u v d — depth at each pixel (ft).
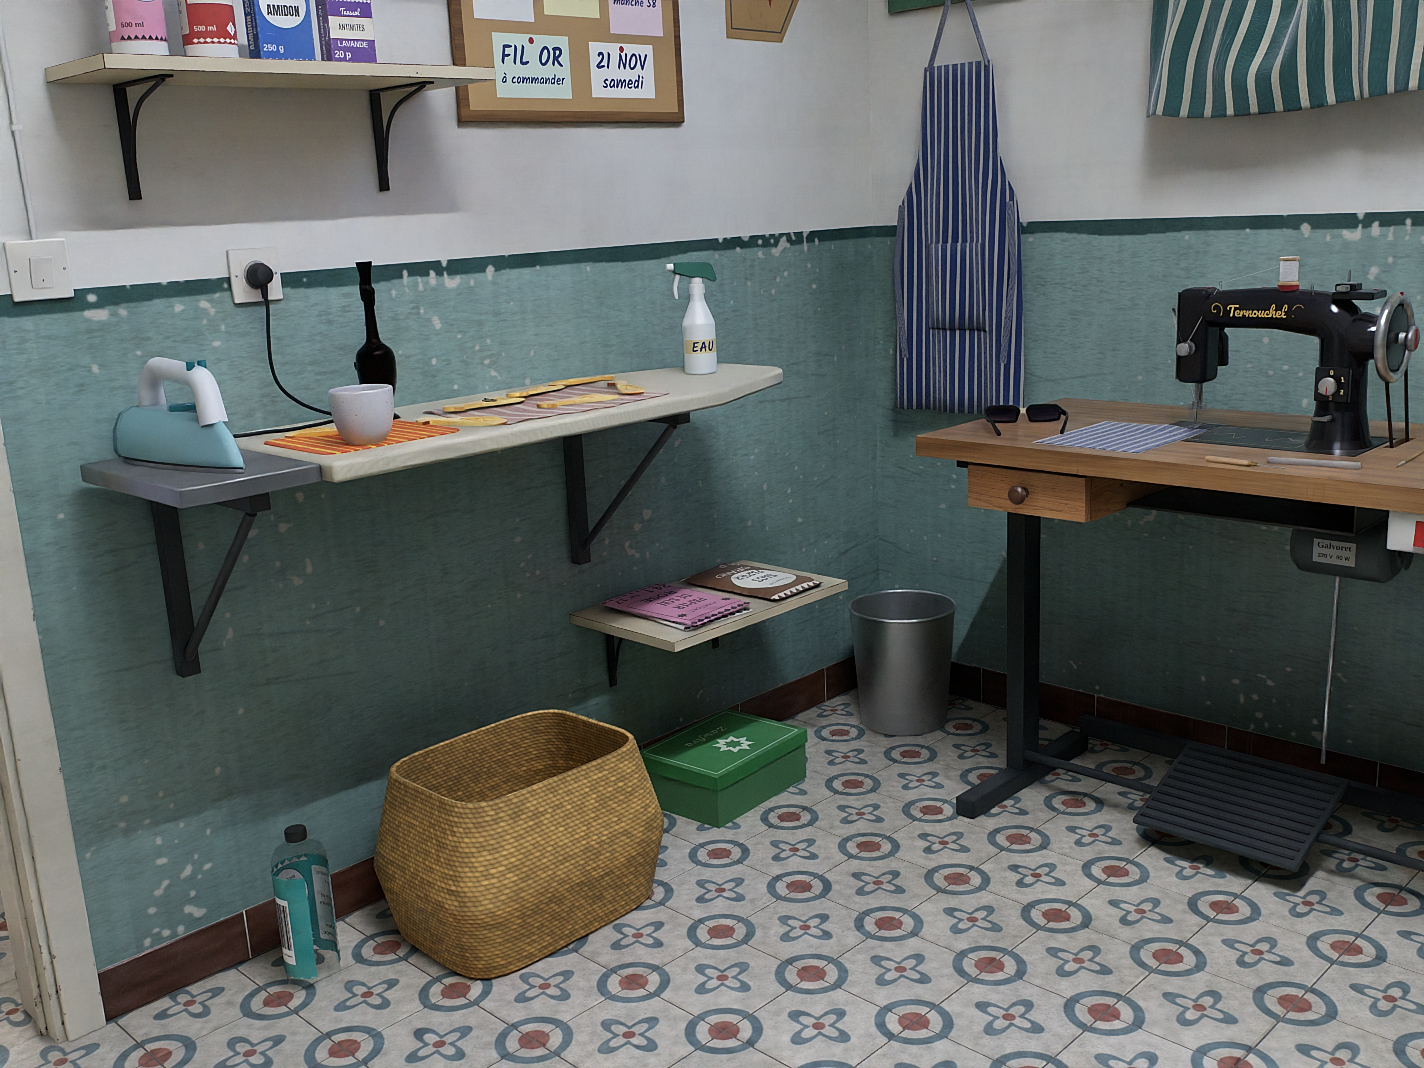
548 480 8.581
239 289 6.945
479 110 7.803
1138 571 9.520
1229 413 8.418
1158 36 8.383
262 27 6.409
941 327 10.021
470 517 8.193
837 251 10.265
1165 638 9.479
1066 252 9.410
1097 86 9.008
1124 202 9.041
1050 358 9.665
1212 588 9.158
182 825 7.146
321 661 7.603
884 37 10.094
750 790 9.014
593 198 8.537
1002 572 10.325
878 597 10.586
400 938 7.668
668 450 9.290
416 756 7.720
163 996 7.201
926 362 10.262
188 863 7.199
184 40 6.226
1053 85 9.226
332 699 7.685
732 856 8.425
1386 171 7.881
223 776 7.275
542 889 7.217
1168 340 9.020
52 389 6.393
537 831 7.207
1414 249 7.859
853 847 8.463
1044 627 10.161
